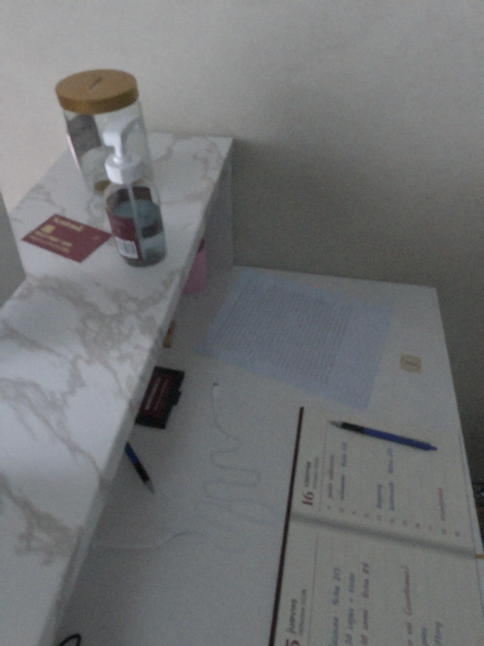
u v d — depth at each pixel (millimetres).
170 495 531
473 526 506
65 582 260
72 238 466
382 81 537
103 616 450
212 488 537
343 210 686
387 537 487
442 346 682
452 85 527
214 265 796
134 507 522
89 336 377
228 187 665
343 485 526
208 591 464
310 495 518
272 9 499
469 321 825
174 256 447
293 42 521
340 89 552
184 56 554
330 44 516
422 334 698
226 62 551
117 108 438
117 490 536
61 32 557
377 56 517
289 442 577
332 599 448
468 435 1141
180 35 536
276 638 427
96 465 301
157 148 599
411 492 520
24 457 305
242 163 654
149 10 521
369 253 742
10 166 731
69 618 449
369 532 490
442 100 542
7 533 272
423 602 446
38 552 265
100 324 386
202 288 766
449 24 482
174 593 463
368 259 752
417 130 574
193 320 720
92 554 488
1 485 292
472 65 508
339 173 640
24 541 269
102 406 331
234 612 452
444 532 490
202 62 555
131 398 337
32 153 704
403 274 765
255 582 470
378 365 657
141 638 438
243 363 660
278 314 727
